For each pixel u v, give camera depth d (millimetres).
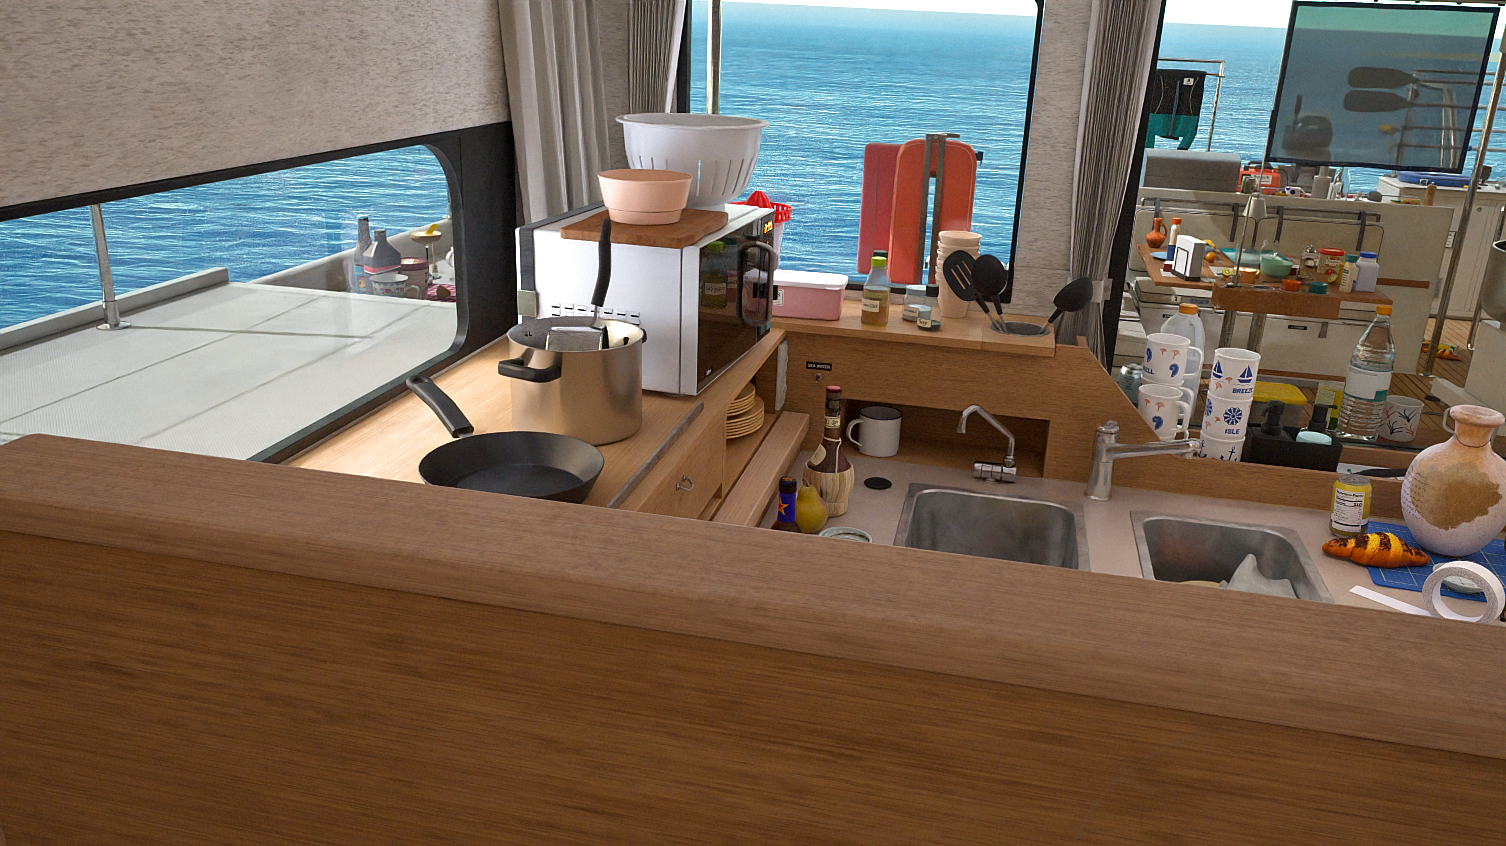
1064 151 2392
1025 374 2324
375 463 1590
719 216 1968
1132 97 2296
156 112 1271
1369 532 2178
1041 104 2373
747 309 2163
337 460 1595
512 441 1596
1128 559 2033
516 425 1710
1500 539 2179
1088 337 2467
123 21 1211
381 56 1702
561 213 2219
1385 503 2245
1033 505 2268
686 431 1762
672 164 1990
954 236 2476
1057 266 2470
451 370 2012
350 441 1666
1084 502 2273
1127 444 2208
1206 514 2239
